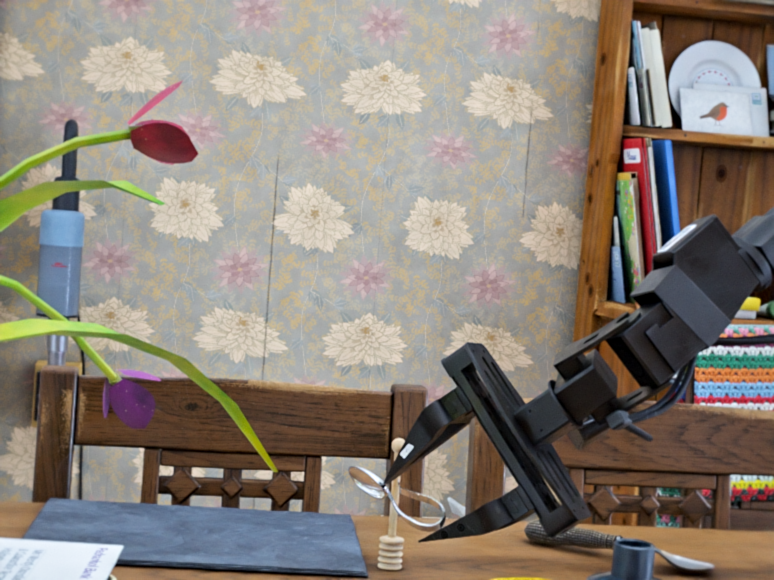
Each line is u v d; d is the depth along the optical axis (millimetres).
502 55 3031
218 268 2969
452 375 1041
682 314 995
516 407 1045
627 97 2921
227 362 2986
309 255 2997
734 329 2561
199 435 1435
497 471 1480
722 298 1004
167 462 1433
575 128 3067
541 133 3056
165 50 2921
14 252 2903
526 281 3074
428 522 1400
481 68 3026
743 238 1031
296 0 2956
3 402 2920
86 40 2896
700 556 1340
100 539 1214
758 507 2566
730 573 1280
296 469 1454
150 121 747
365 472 1078
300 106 2972
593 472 1505
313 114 2978
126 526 1267
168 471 2982
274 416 1449
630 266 2894
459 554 1280
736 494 2549
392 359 3040
